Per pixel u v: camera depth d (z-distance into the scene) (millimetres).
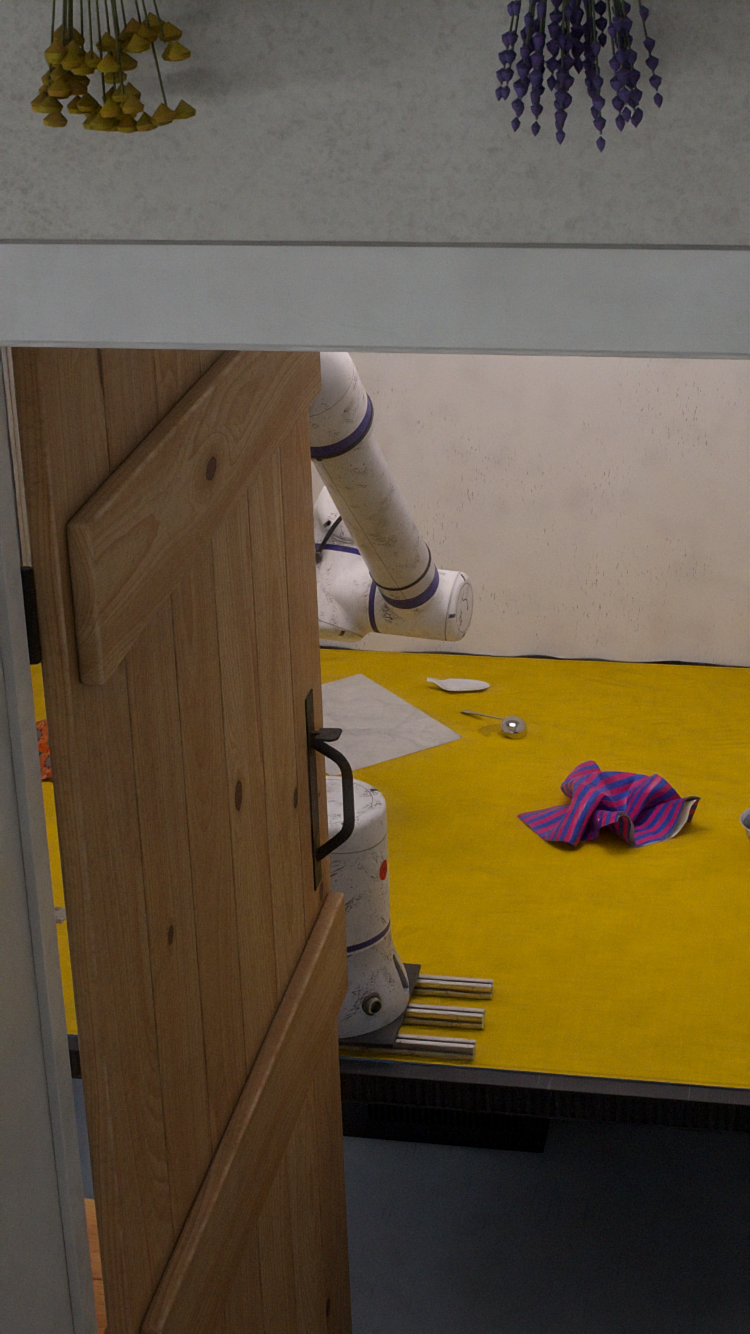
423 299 1330
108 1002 1857
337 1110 2795
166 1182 2051
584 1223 3447
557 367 3888
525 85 1224
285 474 2384
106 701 1818
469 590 3305
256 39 1298
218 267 1348
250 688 2277
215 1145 2218
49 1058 1787
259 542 2288
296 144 1317
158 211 1348
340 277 1336
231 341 1363
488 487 3989
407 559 3149
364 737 3810
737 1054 2905
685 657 4052
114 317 1371
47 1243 1816
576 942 3176
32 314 1381
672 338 1311
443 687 3965
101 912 1829
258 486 2274
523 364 3895
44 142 1345
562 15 1199
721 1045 2926
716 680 3974
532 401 3921
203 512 2001
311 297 1343
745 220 1284
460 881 3348
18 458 4122
